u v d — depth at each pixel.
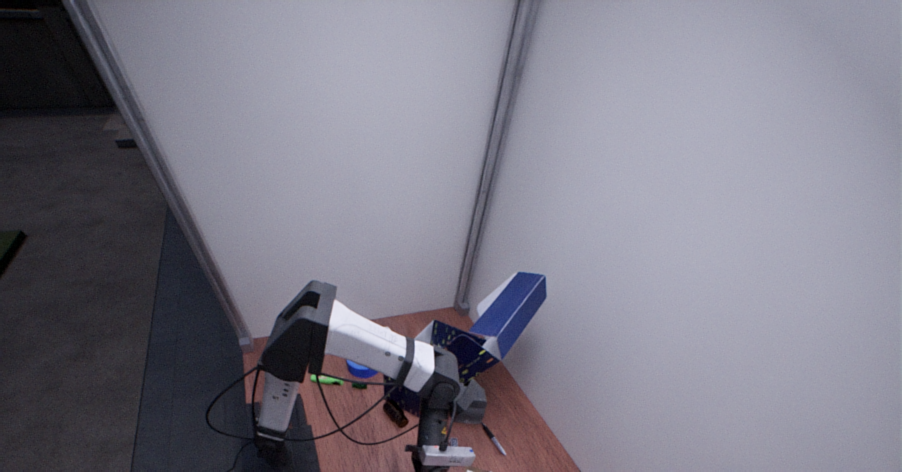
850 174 0.320
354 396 0.918
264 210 0.765
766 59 0.353
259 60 0.575
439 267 1.033
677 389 0.529
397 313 1.138
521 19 0.604
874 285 0.323
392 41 0.602
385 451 0.815
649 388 0.575
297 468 0.726
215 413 1.827
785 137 0.354
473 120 0.738
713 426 0.492
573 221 0.640
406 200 0.838
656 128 0.467
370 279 0.997
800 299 0.373
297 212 0.789
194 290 2.521
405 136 0.726
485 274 0.987
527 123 0.689
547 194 0.685
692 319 0.484
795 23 0.329
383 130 0.706
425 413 0.523
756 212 0.390
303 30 0.561
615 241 0.568
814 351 0.373
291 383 0.456
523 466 0.801
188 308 2.385
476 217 0.898
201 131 0.627
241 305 0.945
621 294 0.581
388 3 0.564
